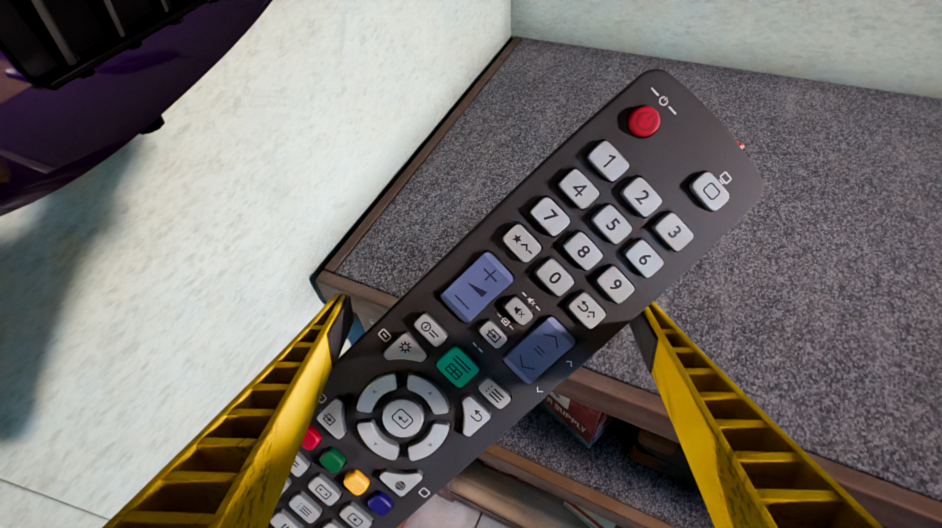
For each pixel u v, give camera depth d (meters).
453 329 0.142
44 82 0.145
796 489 0.096
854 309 0.440
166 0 0.169
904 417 0.378
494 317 0.141
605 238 0.140
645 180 0.133
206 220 0.385
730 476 0.093
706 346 0.430
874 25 0.601
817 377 0.404
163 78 0.185
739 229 0.511
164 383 0.395
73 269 0.306
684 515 0.635
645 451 0.645
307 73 0.435
